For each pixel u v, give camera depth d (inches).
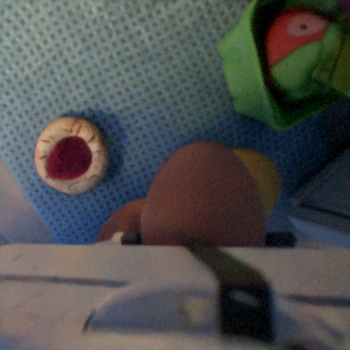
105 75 8.67
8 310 3.66
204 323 2.63
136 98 8.92
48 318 3.37
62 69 8.55
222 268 2.77
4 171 9.50
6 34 8.15
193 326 2.68
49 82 8.65
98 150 8.76
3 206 9.88
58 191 9.70
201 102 9.06
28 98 8.73
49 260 5.07
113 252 4.97
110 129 9.18
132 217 8.43
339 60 6.82
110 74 8.66
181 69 8.72
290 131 9.45
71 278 4.32
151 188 6.34
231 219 5.24
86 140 8.68
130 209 8.63
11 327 3.38
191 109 9.11
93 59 8.51
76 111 8.95
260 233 5.42
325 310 2.99
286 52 6.86
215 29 8.42
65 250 5.40
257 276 2.49
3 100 8.70
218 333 2.60
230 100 9.08
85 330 3.25
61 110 8.92
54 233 10.18
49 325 3.27
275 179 8.00
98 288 4.11
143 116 9.10
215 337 2.63
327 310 2.98
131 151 9.44
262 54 7.18
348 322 2.78
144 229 6.38
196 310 3.30
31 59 8.41
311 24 6.72
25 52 8.34
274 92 7.46
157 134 9.30
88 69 8.59
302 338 2.33
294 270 3.59
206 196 5.34
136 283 2.97
